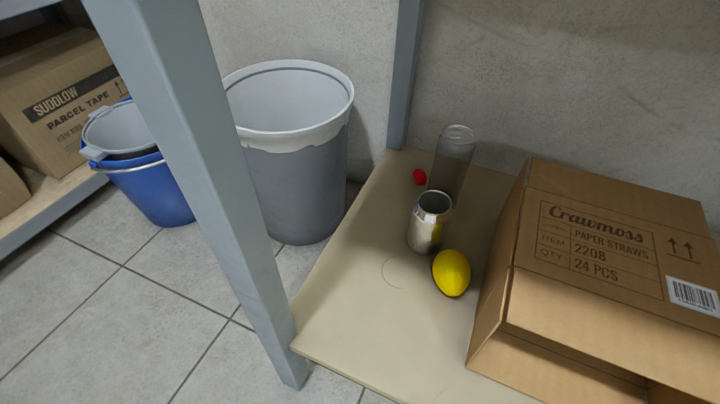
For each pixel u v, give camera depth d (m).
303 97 0.847
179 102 0.197
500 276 0.448
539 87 0.661
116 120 0.834
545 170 0.537
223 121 0.235
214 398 0.657
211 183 0.244
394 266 0.609
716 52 0.523
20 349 0.713
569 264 0.420
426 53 0.706
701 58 0.535
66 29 0.989
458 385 0.480
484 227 0.673
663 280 0.407
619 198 0.498
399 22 0.624
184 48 0.189
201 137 0.221
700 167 0.639
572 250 0.434
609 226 0.461
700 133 0.603
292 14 0.771
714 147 0.608
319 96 0.832
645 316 0.377
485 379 0.486
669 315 0.377
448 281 0.538
